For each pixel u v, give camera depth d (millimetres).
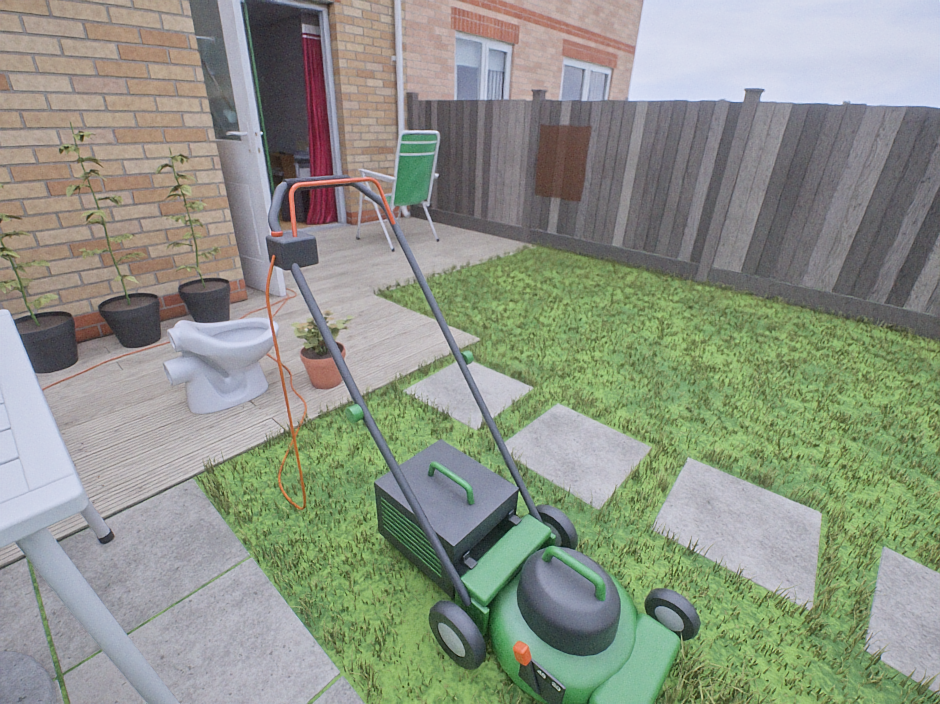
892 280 2805
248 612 1107
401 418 1863
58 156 2057
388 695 959
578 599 921
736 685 985
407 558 1211
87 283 2305
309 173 5274
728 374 2284
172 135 2366
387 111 4958
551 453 1689
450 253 4167
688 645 1013
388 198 4431
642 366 2323
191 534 1308
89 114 2089
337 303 2972
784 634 1078
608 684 886
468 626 948
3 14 1777
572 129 3898
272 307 2877
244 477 1529
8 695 868
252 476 1534
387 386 2050
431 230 5008
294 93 6062
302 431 1764
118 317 2197
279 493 1470
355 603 1143
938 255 2626
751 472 1622
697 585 1216
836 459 1706
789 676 1010
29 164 1994
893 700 964
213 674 977
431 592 1178
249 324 2001
